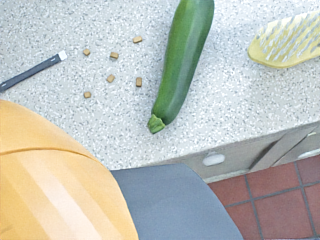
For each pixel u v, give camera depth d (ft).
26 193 0.547
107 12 2.545
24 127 0.661
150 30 2.522
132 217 0.576
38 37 2.529
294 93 2.445
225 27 2.516
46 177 0.575
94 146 2.418
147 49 2.503
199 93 2.455
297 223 5.221
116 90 2.467
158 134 2.422
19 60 2.508
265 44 2.288
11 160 0.589
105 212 0.557
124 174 0.684
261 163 4.372
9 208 0.528
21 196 0.542
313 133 3.492
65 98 2.465
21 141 0.627
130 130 2.429
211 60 2.485
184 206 0.598
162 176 0.671
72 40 2.521
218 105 2.442
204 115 2.434
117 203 0.587
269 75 2.465
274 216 5.241
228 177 4.821
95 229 0.527
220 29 2.515
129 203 0.601
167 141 2.415
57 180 0.575
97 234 0.522
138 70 2.484
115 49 2.507
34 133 0.655
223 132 2.417
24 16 2.552
